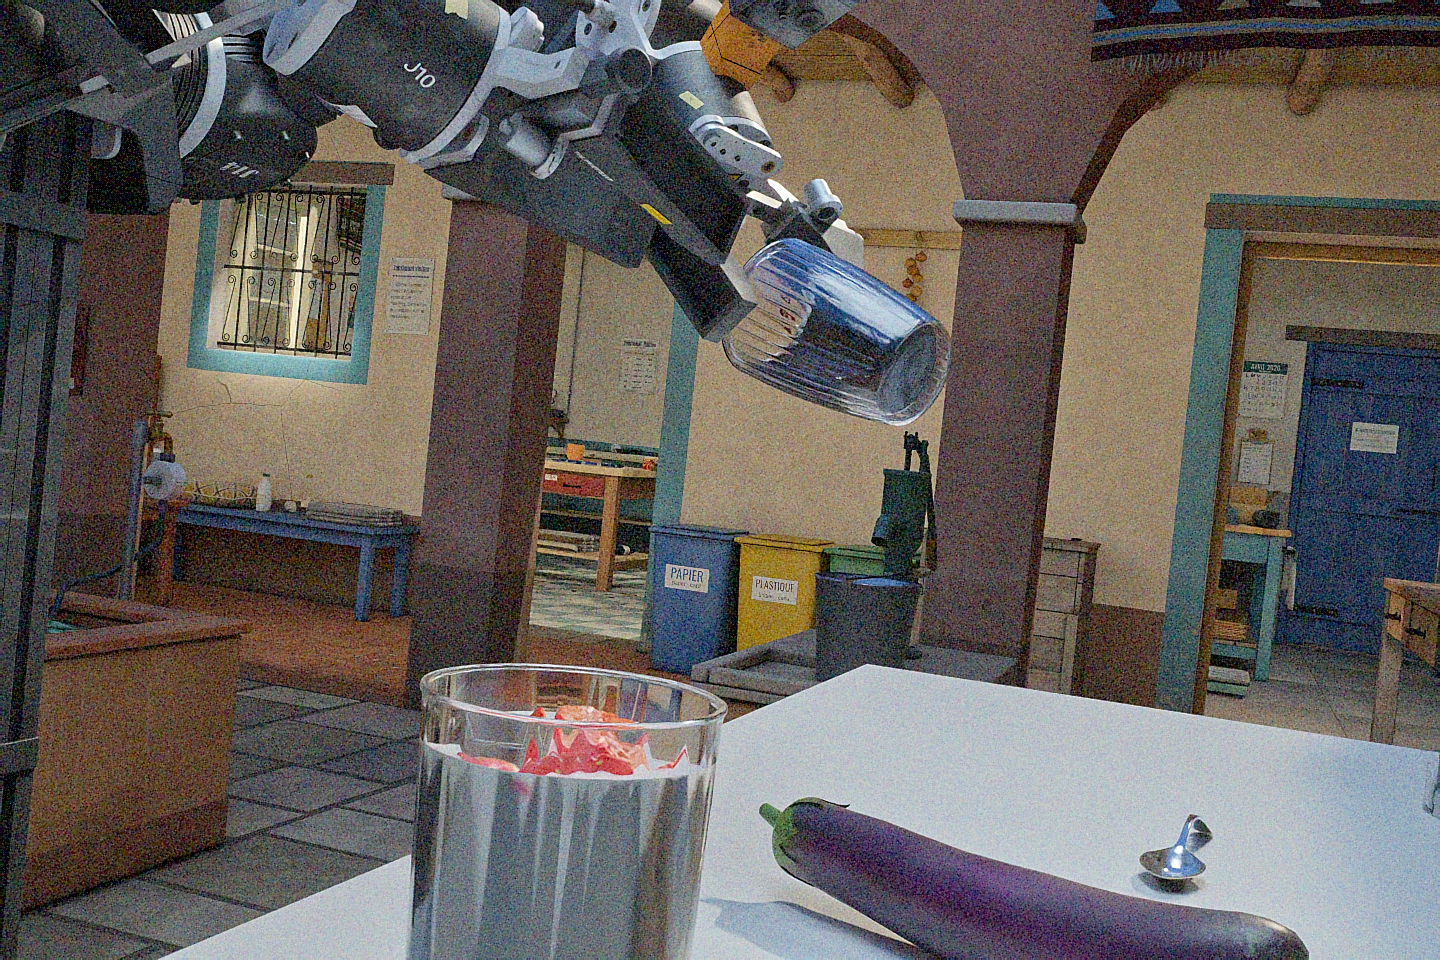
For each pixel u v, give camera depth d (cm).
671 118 44.5
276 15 44.6
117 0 43.4
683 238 48.0
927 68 418.9
